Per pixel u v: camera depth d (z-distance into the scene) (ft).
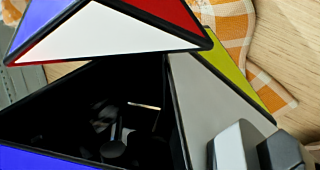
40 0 0.418
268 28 1.580
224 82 0.489
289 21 1.543
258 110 0.514
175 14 0.416
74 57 0.429
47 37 0.409
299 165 0.347
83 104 0.445
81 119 0.470
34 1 0.424
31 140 0.437
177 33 0.414
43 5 0.414
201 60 0.482
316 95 1.629
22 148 0.393
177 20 0.415
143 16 0.398
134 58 0.458
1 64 1.833
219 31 1.538
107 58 0.432
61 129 0.460
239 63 1.636
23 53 0.423
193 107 0.419
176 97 0.408
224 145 0.379
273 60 1.626
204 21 1.523
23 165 0.393
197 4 1.544
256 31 1.600
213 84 0.470
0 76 1.839
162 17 0.408
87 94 0.446
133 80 0.462
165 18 0.409
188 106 0.414
